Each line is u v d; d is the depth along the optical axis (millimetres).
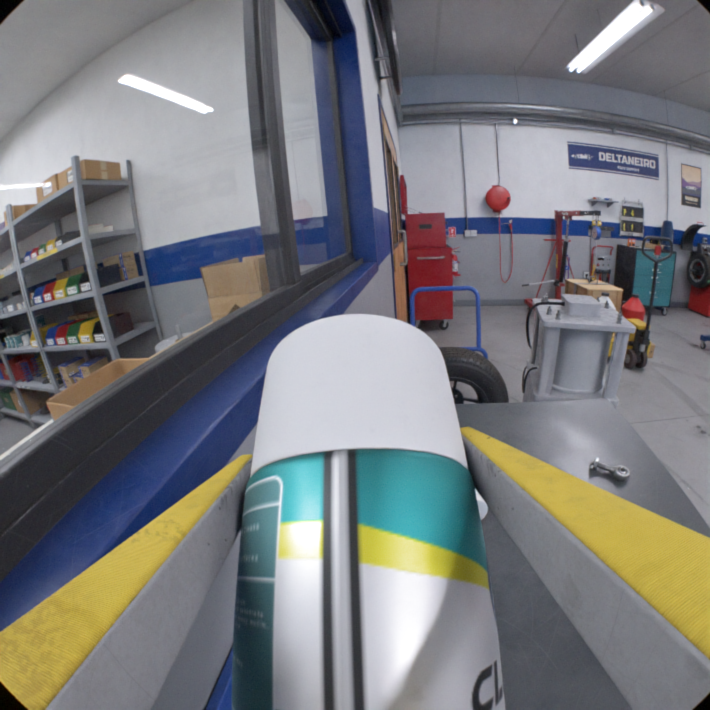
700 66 1701
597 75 2834
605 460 442
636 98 2997
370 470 59
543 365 1320
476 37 2503
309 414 70
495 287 4610
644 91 2853
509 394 2320
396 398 72
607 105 3184
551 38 2256
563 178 3798
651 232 3748
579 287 3125
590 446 482
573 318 1245
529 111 3300
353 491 57
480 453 76
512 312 4316
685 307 4006
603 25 1753
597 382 1301
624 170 3510
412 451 65
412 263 3531
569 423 553
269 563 52
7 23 568
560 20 1889
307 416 70
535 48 2536
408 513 55
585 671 177
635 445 455
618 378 1193
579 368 1283
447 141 3929
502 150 3833
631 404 1928
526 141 3709
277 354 92
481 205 4198
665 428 1601
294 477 61
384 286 1534
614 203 3746
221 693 175
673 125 2975
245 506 69
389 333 85
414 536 52
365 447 63
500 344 3258
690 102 2621
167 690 135
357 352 79
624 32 1420
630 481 386
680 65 1878
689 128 2896
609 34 1527
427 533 53
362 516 54
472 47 2734
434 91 3664
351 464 60
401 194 3282
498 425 585
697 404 1728
